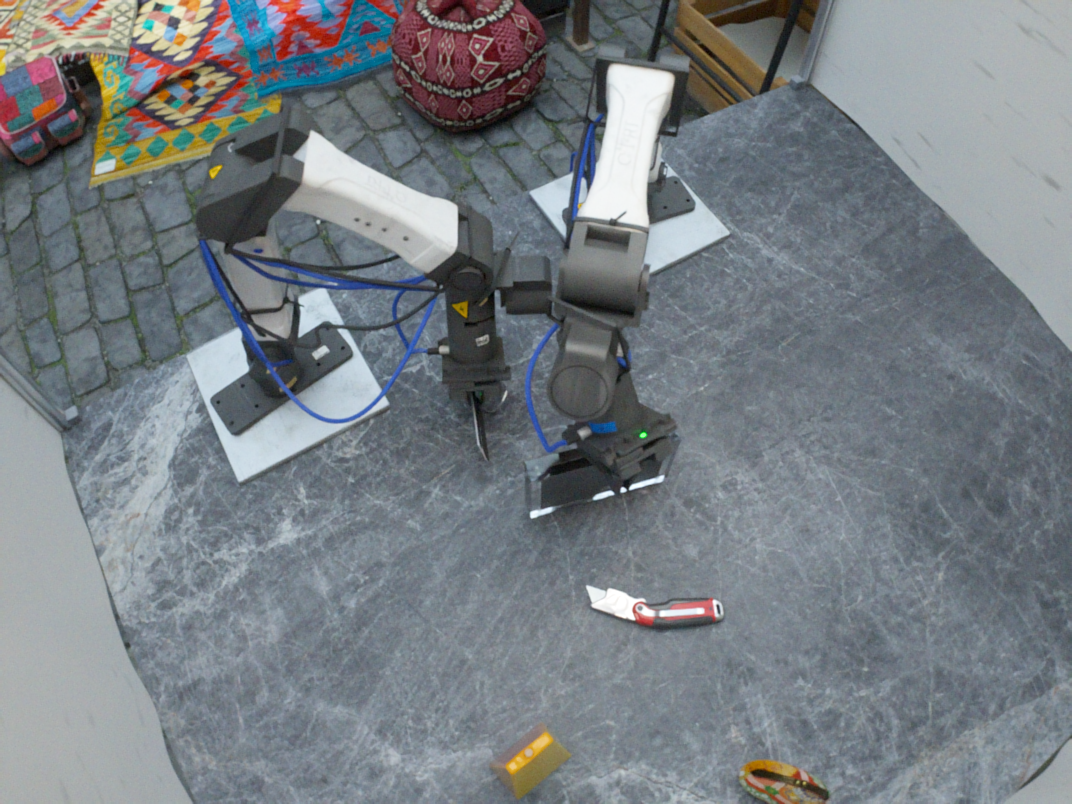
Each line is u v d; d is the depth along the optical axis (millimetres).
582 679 914
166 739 1565
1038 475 1037
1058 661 911
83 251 2182
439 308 1151
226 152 734
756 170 1289
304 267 799
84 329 2051
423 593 960
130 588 950
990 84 1042
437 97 2216
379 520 1003
